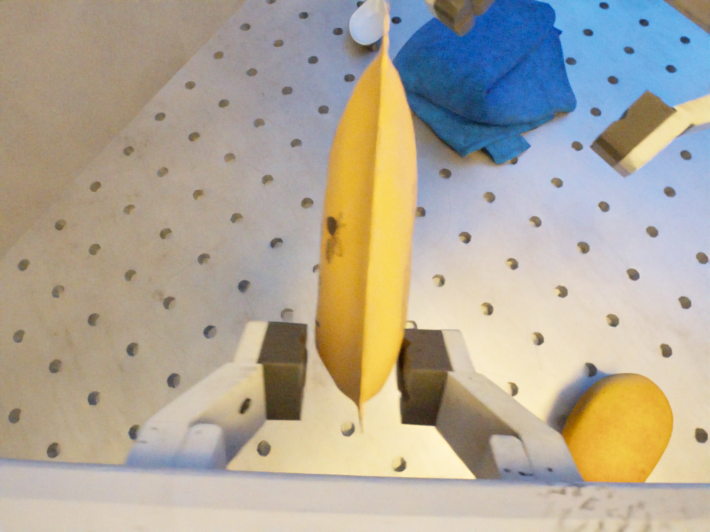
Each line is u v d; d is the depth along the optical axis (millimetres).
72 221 417
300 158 433
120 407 358
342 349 88
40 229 416
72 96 565
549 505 55
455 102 395
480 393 83
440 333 101
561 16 487
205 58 481
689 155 425
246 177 428
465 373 89
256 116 452
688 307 374
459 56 392
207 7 675
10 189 561
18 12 458
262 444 356
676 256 387
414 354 93
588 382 353
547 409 347
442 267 390
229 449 86
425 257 394
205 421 76
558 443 73
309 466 339
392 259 90
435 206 411
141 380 365
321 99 457
